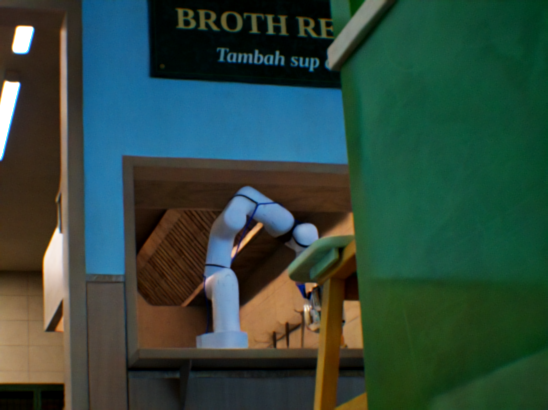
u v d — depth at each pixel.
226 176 3.922
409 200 1.093
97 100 3.821
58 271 7.517
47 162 7.396
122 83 3.858
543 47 0.859
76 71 3.806
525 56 0.885
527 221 0.879
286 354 3.542
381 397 1.143
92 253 3.676
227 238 3.936
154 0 3.941
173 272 7.641
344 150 3.980
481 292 0.949
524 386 0.875
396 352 1.112
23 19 3.903
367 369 1.180
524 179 0.885
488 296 0.937
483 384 0.940
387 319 1.135
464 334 0.976
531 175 0.875
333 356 1.721
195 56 3.918
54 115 6.688
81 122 3.762
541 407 0.849
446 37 1.021
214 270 3.919
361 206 1.208
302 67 4.001
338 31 1.277
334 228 5.655
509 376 0.898
